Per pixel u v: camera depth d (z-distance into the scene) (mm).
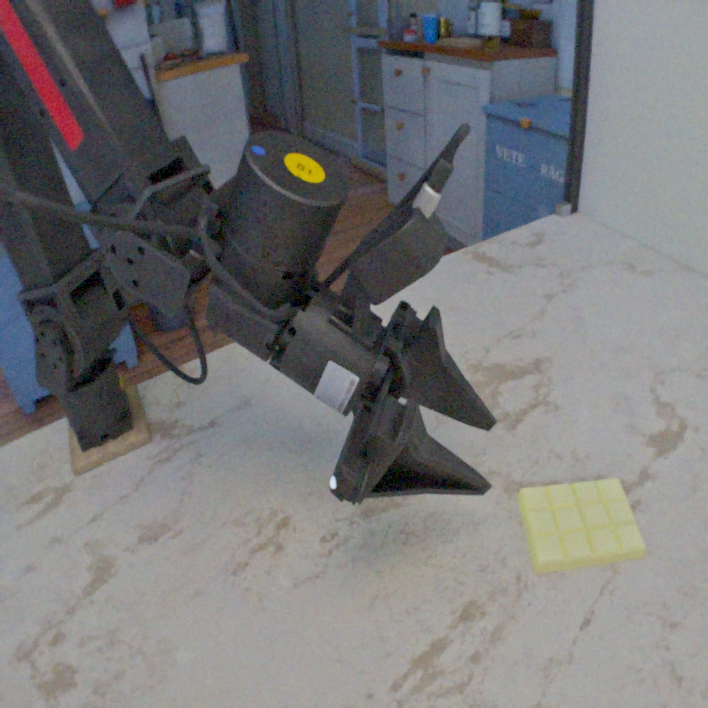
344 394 300
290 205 245
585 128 705
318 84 3848
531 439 416
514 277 625
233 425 452
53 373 365
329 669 282
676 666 257
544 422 430
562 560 317
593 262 647
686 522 335
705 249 597
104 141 240
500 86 1815
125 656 285
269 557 345
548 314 557
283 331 305
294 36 3932
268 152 257
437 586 321
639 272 622
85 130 258
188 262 278
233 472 408
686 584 297
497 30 1704
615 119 656
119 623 303
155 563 341
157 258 275
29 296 339
